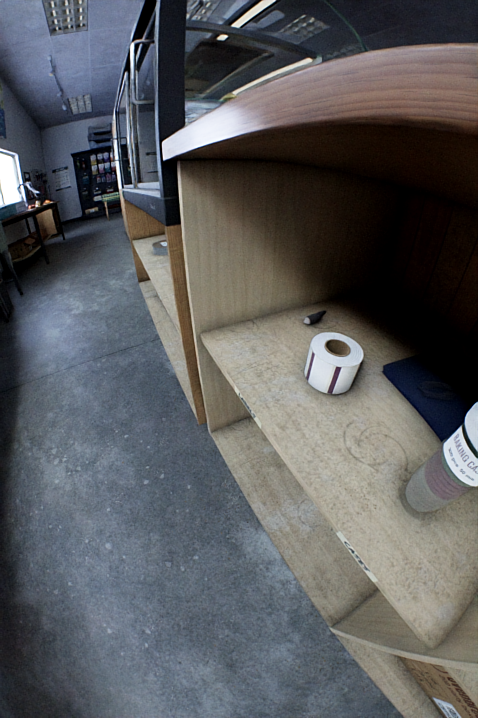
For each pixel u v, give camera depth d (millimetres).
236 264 498
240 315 586
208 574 558
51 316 1609
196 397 765
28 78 1665
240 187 400
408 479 300
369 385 445
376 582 207
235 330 570
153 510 694
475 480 173
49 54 1368
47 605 388
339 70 64
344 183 489
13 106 2011
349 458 333
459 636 110
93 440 871
